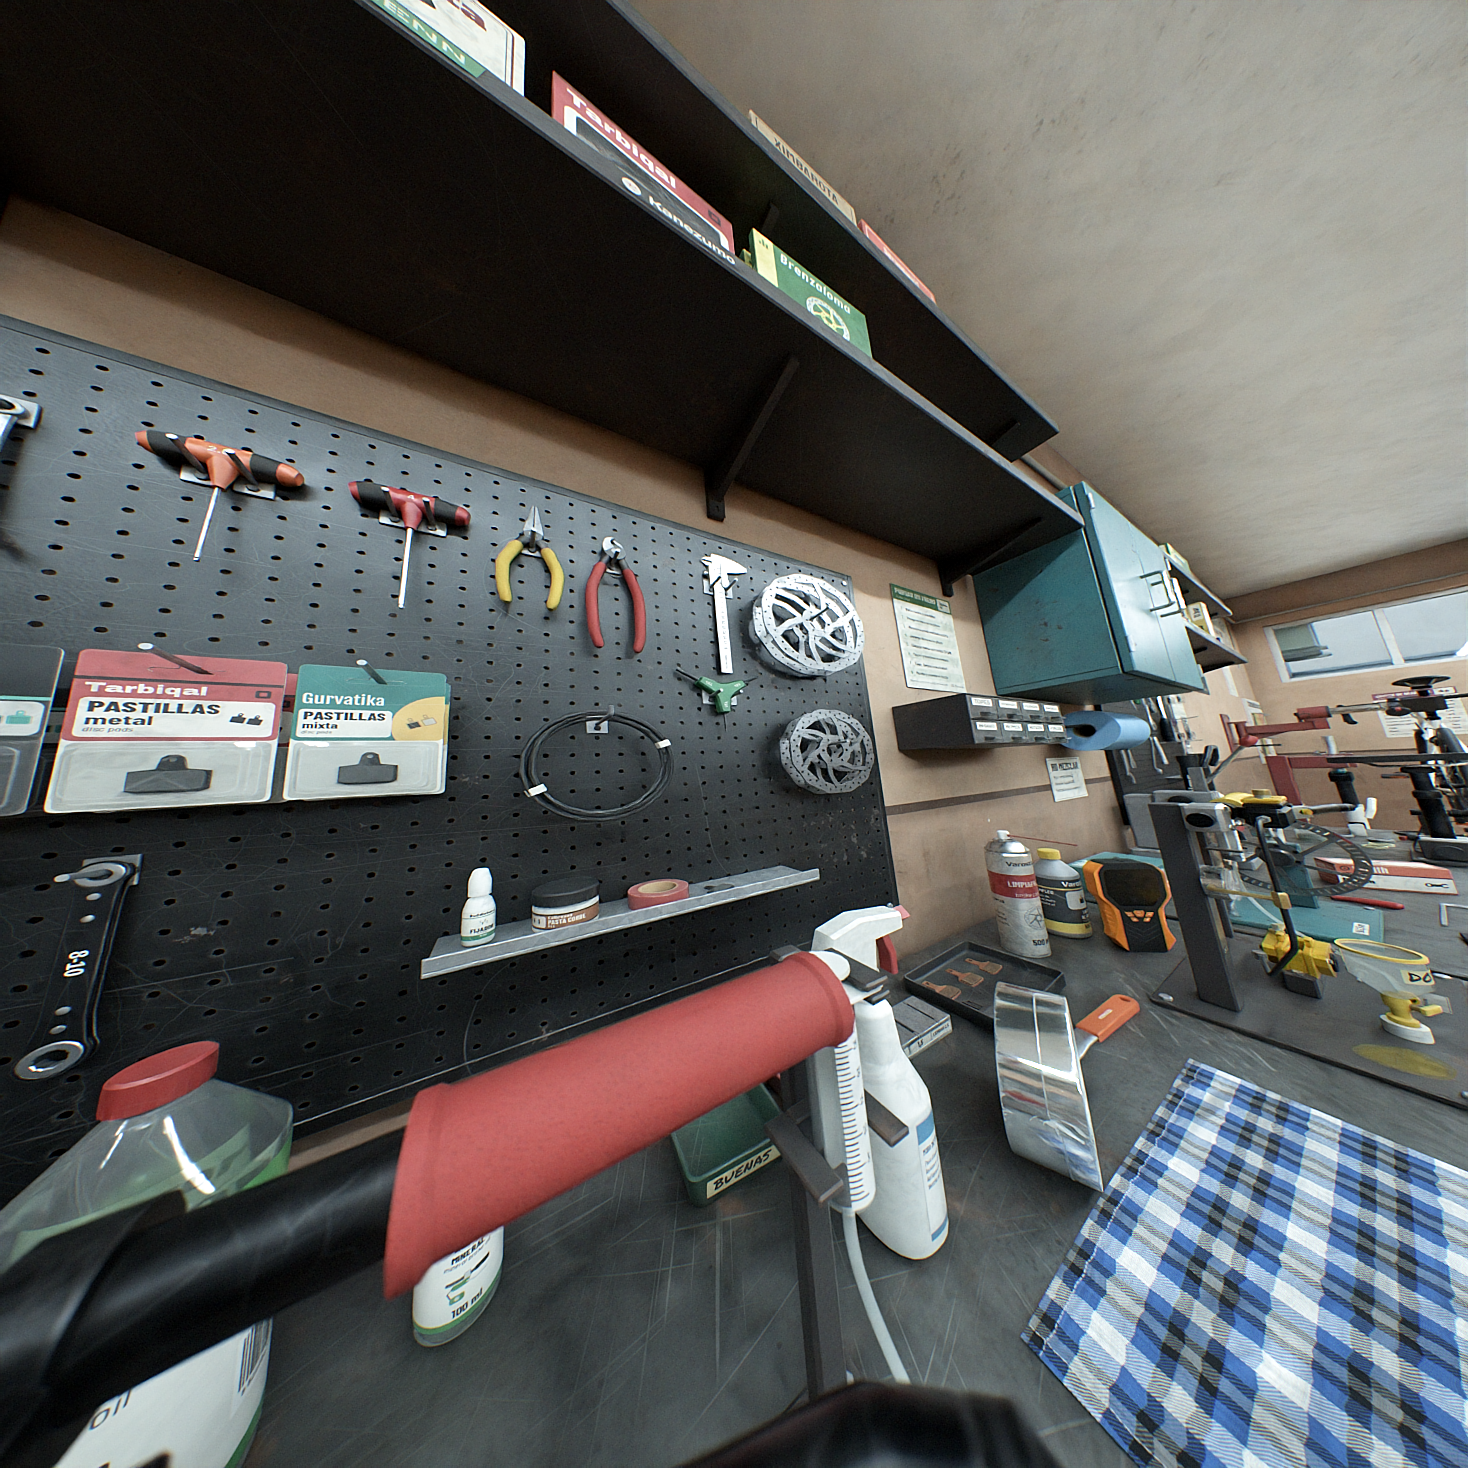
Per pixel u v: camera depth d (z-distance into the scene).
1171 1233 0.241
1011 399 0.744
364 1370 0.202
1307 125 0.808
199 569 0.298
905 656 0.779
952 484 0.647
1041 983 0.509
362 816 0.317
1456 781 1.801
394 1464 0.173
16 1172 0.217
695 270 0.355
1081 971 0.538
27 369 0.274
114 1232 0.064
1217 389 1.394
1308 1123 0.307
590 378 0.447
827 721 0.584
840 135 0.791
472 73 0.255
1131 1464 0.164
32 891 0.236
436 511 0.372
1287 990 0.465
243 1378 0.174
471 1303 0.216
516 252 0.337
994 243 0.969
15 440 0.278
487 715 0.376
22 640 0.252
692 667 0.504
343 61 0.245
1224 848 0.601
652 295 0.372
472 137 0.276
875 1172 0.248
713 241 0.350
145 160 0.279
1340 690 2.905
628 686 0.455
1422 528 2.391
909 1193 0.238
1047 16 0.675
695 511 0.582
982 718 0.621
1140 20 0.683
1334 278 1.077
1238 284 1.080
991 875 0.631
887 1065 0.264
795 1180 0.180
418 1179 0.074
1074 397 1.398
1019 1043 0.288
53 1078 0.228
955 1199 0.267
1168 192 0.895
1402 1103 0.321
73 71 0.244
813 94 0.741
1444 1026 0.395
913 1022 0.425
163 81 0.249
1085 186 0.879
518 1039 0.340
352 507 0.354
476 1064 0.323
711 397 0.476
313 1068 0.279
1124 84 0.747
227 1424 0.167
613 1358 0.201
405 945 0.315
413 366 0.422
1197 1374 0.186
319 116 0.264
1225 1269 0.223
